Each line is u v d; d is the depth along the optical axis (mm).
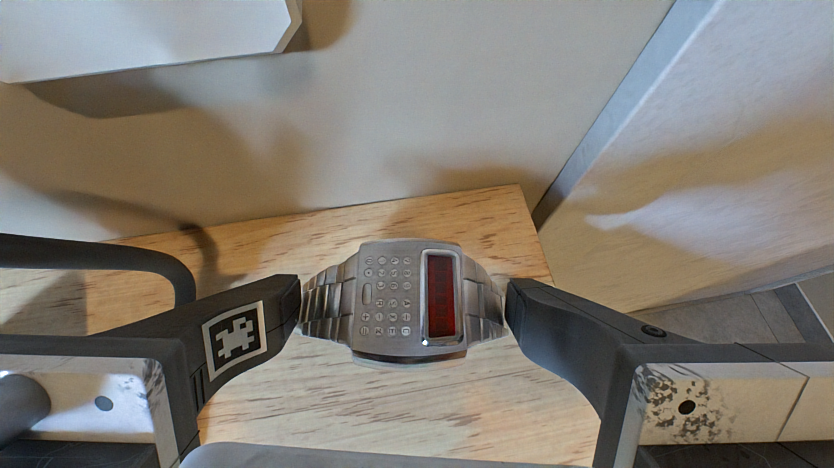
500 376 141
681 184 222
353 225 173
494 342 147
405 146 144
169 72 96
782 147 197
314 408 135
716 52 103
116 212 152
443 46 103
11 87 91
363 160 148
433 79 114
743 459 52
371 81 111
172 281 131
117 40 74
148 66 81
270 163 139
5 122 101
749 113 136
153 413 52
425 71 111
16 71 75
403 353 99
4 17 65
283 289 111
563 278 425
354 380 140
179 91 102
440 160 157
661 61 109
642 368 56
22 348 55
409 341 101
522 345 113
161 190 143
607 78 127
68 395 51
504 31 102
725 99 125
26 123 103
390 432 131
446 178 172
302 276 160
